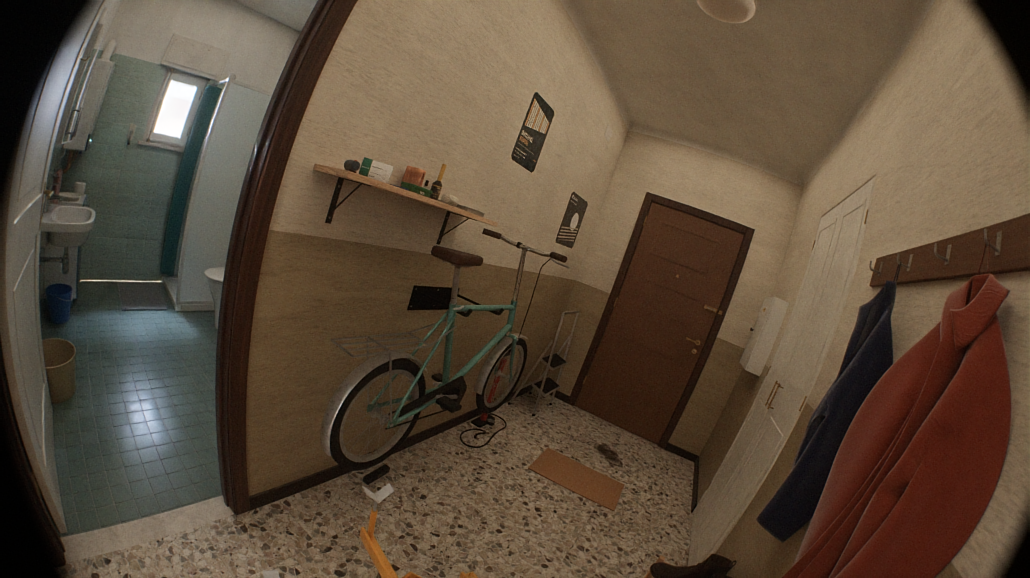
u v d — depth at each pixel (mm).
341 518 1368
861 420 600
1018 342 249
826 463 798
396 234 1458
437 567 1322
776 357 2032
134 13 1125
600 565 1616
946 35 418
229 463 1029
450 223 1730
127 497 766
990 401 277
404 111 1220
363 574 1136
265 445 1178
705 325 3149
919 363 483
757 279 2944
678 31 1644
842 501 545
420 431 2186
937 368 403
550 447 2712
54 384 746
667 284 3284
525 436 2756
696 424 3182
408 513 1578
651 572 1219
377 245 1391
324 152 1020
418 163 1399
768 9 1129
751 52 1520
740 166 2956
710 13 1293
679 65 2001
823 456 804
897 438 451
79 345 1175
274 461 1236
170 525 821
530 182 2211
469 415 2685
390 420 1317
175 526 835
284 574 957
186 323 2168
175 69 1838
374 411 1352
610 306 3493
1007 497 173
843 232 1445
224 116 2036
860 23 849
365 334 1510
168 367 1623
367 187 1234
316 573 1037
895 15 662
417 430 2152
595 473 2513
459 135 1528
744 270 2992
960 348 370
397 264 1530
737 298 3025
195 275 2327
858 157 1367
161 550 702
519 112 1820
